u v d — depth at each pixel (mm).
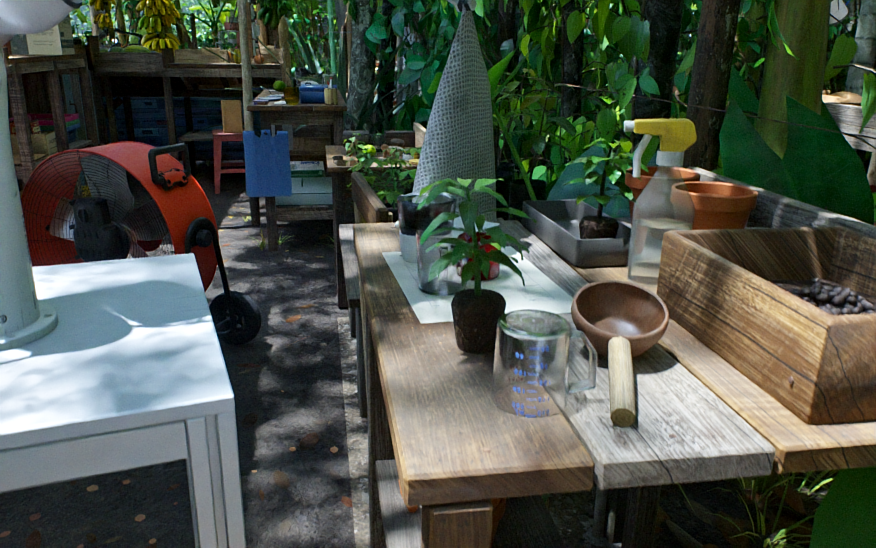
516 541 1150
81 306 788
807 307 617
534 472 553
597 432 602
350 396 2273
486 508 555
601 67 2841
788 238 882
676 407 646
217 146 5181
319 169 4490
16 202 682
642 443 586
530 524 1191
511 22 3417
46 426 547
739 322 713
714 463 577
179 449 595
